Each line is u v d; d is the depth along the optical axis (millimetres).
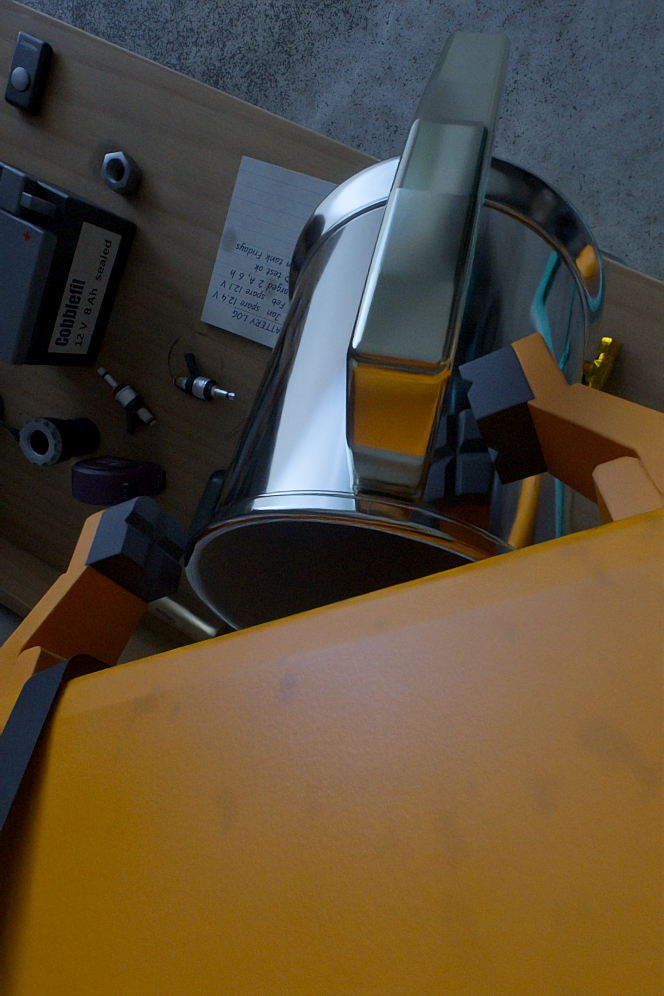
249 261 495
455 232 69
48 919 57
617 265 421
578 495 460
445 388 66
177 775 60
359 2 1153
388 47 1154
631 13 1029
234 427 537
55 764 69
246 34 1228
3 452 623
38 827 64
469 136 77
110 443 581
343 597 170
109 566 111
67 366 578
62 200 443
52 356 506
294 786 53
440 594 59
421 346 64
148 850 56
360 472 85
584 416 75
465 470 98
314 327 129
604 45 1050
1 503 639
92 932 54
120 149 516
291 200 475
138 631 599
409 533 88
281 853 50
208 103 485
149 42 1292
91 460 540
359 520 89
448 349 64
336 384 111
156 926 51
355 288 130
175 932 50
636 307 423
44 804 66
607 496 65
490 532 94
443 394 66
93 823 61
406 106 1165
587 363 428
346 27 1169
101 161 524
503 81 92
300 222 476
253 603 151
